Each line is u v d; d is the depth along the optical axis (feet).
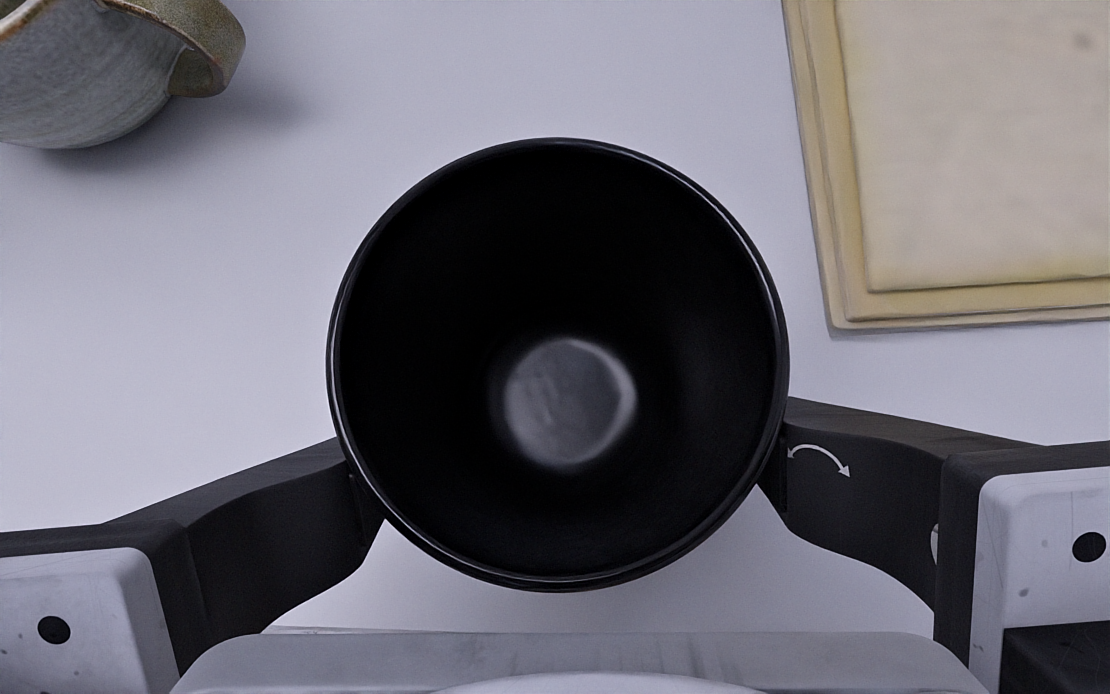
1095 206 0.597
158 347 0.655
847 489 0.333
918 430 0.321
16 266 0.681
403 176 0.689
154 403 0.642
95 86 0.582
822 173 0.655
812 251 0.655
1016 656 0.176
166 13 0.533
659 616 0.582
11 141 0.615
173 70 0.654
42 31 0.514
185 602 0.205
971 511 0.190
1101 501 0.171
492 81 0.711
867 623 0.575
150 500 0.621
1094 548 0.175
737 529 0.597
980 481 0.186
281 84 0.719
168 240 0.681
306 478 0.340
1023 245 0.592
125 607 0.178
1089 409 0.611
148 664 0.185
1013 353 0.625
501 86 0.709
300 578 0.343
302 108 0.712
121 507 0.621
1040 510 0.172
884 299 0.605
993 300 0.601
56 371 0.653
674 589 0.587
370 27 0.732
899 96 0.629
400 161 0.693
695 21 0.720
